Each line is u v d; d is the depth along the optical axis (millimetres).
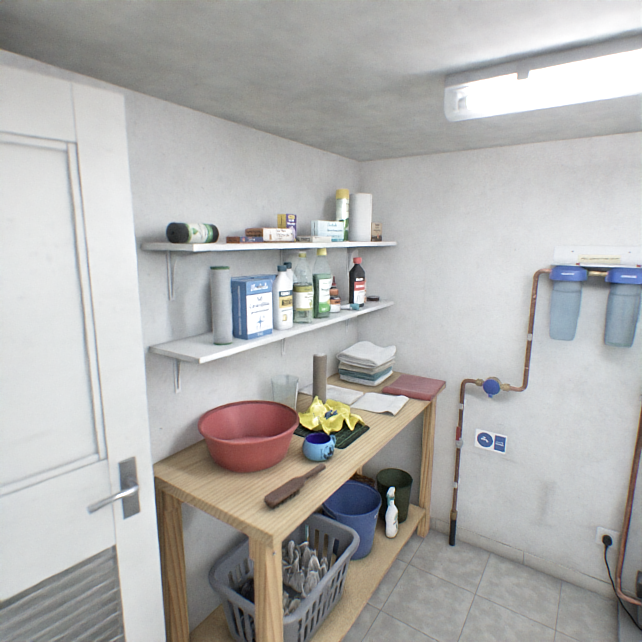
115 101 948
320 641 1548
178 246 1178
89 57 982
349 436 1586
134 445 1087
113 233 982
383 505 2188
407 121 1510
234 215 1583
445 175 2076
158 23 825
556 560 2063
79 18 807
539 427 2013
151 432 1381
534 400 2007
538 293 1927
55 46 926
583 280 1709
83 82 1092
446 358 2216
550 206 1848
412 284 2258
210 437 1309
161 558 1410
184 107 1352
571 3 750
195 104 1326
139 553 1138
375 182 2287
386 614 1865
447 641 1741
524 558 2140
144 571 1156
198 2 751
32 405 917
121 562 1103
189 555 1579
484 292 2058
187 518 1551
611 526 1907
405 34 866
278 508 1168
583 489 1948
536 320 1949
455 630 1790
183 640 1495
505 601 1934
